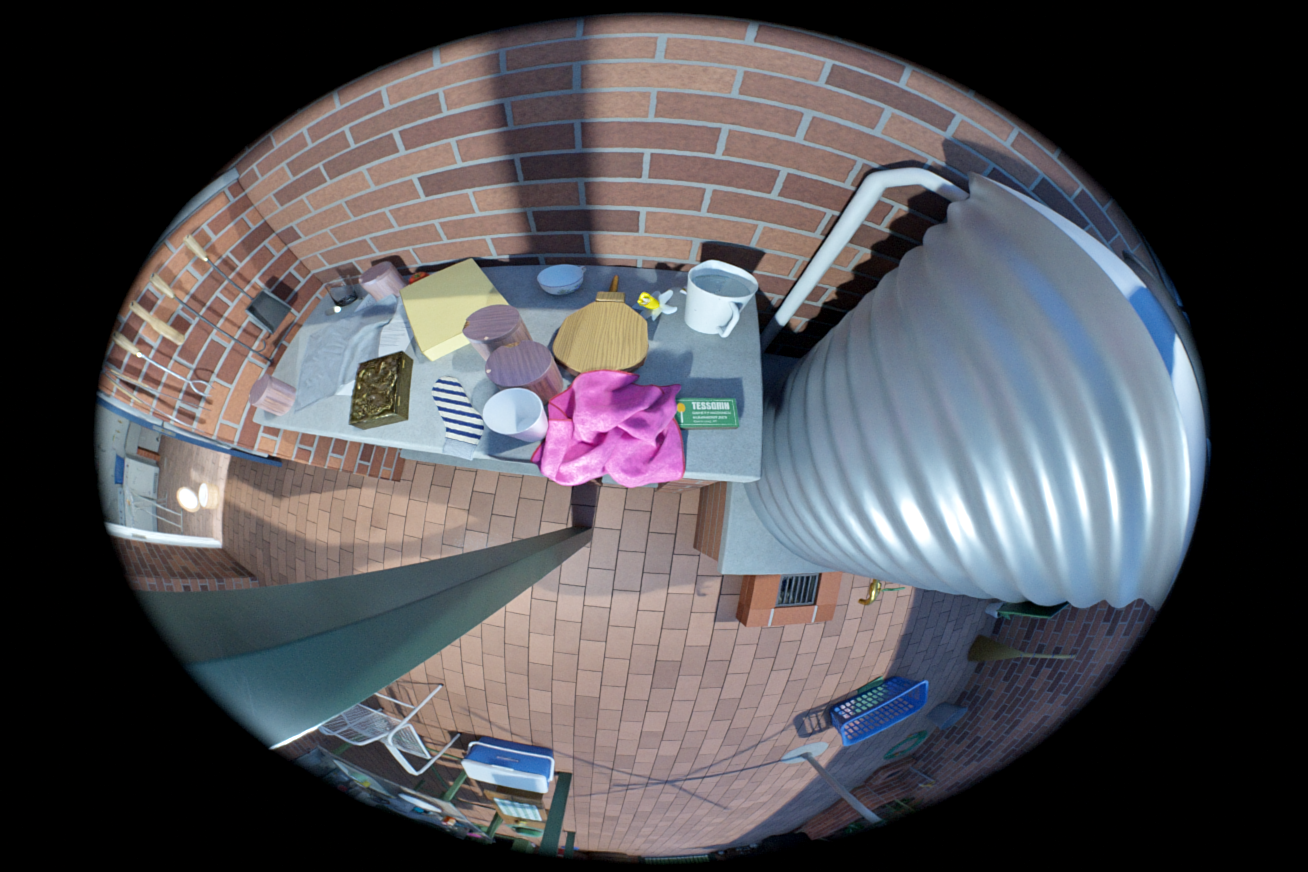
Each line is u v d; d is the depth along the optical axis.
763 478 0.779
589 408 0.507
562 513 1.355
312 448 0.779
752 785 0.703
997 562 0.223
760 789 0.665
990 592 0.246
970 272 0.188
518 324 0.500
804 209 0.438
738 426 0.548
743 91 0.156
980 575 0.248
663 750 0.903
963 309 0.201
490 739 0.820
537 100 0.179
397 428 0.530
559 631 1.172
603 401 0.529
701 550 1.176
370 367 0.517
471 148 0.280
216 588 0.538
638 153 0.340
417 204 0.412
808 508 0.609
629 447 0.517
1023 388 0.159
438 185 0.368
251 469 1.232
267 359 0.489
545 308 0.635
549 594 1.231
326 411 0.529
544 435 0.528
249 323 0.397
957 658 1.087
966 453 0.232
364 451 1.070
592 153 0.339
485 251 0.622
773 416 0.753
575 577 1.266
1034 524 0.167
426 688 0.948
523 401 0.488
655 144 0.315
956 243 0.200
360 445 1.042
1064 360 0.109
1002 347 0.172
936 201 0.294
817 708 1.024
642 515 1.374
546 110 0.211
